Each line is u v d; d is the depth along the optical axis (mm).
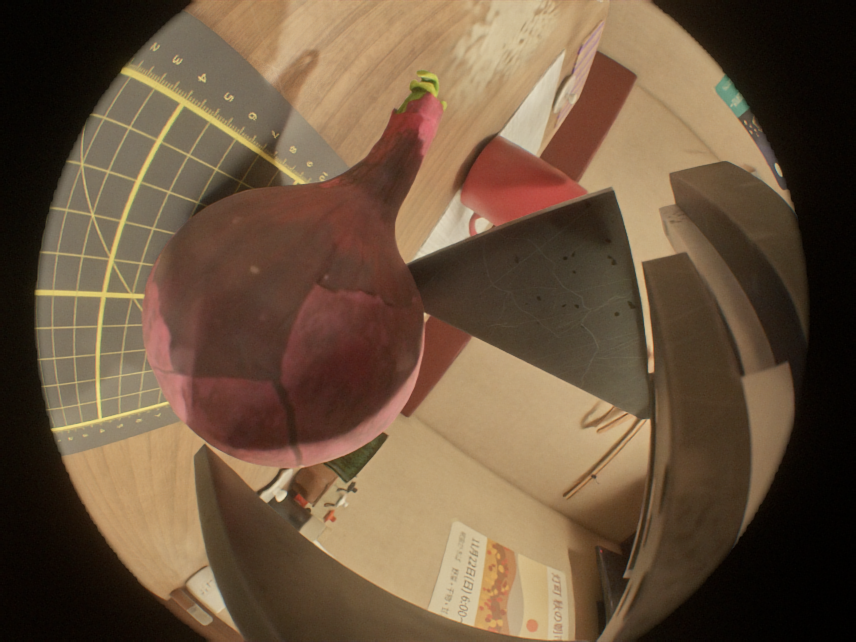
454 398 1164
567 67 242
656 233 863
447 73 103
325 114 73
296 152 72
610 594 485
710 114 489
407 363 56
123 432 55
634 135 822
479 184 220
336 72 63
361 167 53
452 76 108
